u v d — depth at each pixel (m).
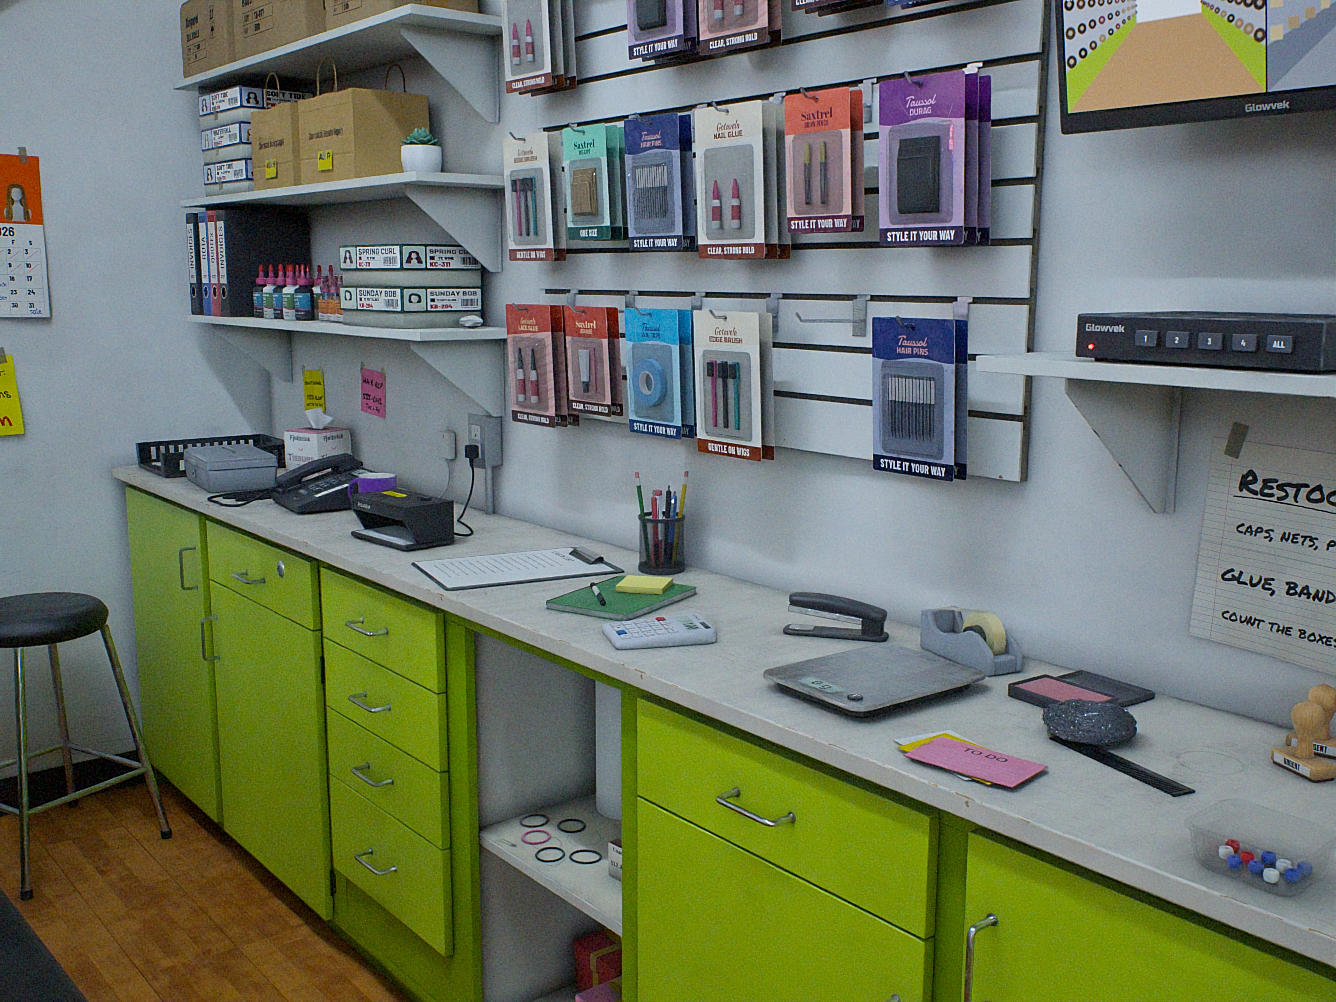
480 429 2.727
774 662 1.726
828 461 2.011
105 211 3.369
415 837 2.299
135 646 3.568
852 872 1.448
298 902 2.943
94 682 3.511
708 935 1.666
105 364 3.419
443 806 2.215
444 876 2.236
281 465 3.430
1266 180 1.440
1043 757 1.388
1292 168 1.416
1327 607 1.429
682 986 1.721
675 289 2.222
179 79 3.441
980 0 1.684
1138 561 1.612
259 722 2.840
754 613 1.976
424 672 2.205
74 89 3.283
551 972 2.373
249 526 2.710
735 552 2.204
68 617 3.030
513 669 2.229
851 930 1.459
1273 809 1.255
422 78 2.853
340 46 2.732
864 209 1.872
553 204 2.358
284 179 2.954
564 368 2.385
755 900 1.585
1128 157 1.566
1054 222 1.655
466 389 2.675
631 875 1.822
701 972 1.686
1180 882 1.110
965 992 1.288
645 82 2.226
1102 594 1.657
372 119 2.702
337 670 2.486
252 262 3.277
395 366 3.094
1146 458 1.530
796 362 2.013
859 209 1.793
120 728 3.572
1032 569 1.737
